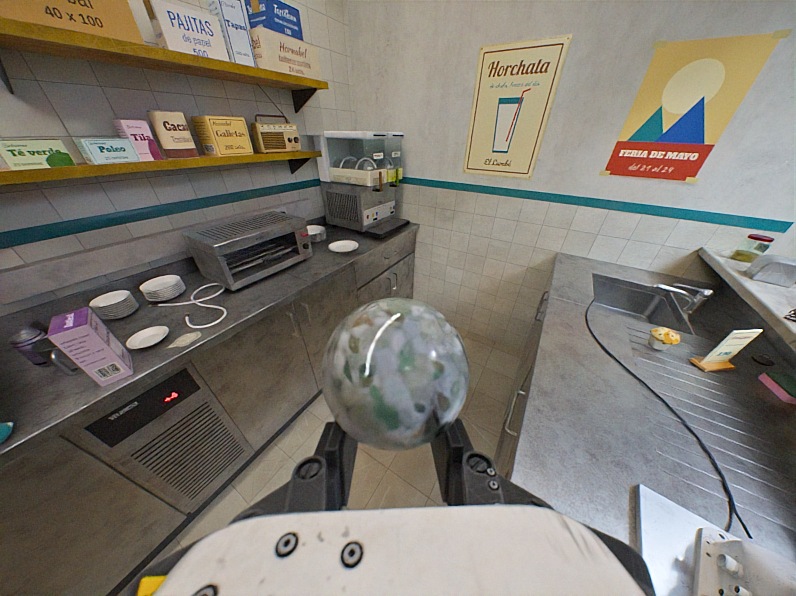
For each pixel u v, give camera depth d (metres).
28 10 0.607
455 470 0.095
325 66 1.537
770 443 0.597
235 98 1.201
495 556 0.051
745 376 0.769
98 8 0.694
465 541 0.053
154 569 0.065
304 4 1.325
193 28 0.912
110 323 0.931
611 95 1.145
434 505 1.205
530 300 1.829
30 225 0.826
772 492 0.512
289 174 1.562
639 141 1.166
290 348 1.263
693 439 0.604
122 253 1.001
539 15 1.141
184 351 0.821
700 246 1.226
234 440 1.140
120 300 0.930
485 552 0.051
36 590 0.696
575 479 0.531
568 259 1.485
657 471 0.545
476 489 0.081
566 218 1.468
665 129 1.106
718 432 0.616
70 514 0.713
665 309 1.176
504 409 1.635
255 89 1.260
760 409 0.674
